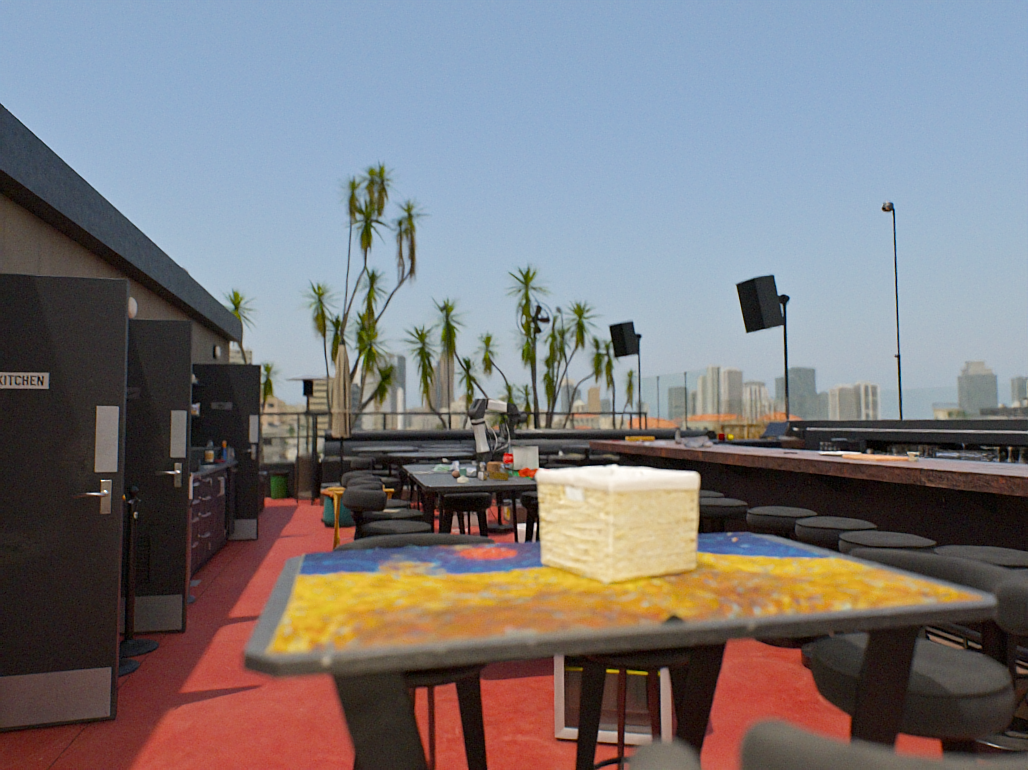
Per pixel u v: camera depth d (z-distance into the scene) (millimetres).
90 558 3103
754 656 3902
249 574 6057
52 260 4369
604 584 1347
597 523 1375
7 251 3801
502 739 2895
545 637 1023
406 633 1040
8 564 3019
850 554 1861
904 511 3929
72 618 3072
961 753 1487
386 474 7481
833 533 3599
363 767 1036
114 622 3114
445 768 2655
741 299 9287
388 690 1050
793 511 4184
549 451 10758
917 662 1582
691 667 1785
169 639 4251
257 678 3597
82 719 3061
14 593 3019
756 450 5556
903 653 1262
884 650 1253
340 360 9508
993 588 1569
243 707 3232
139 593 4351
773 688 3436
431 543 2109
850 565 1516
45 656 3037
